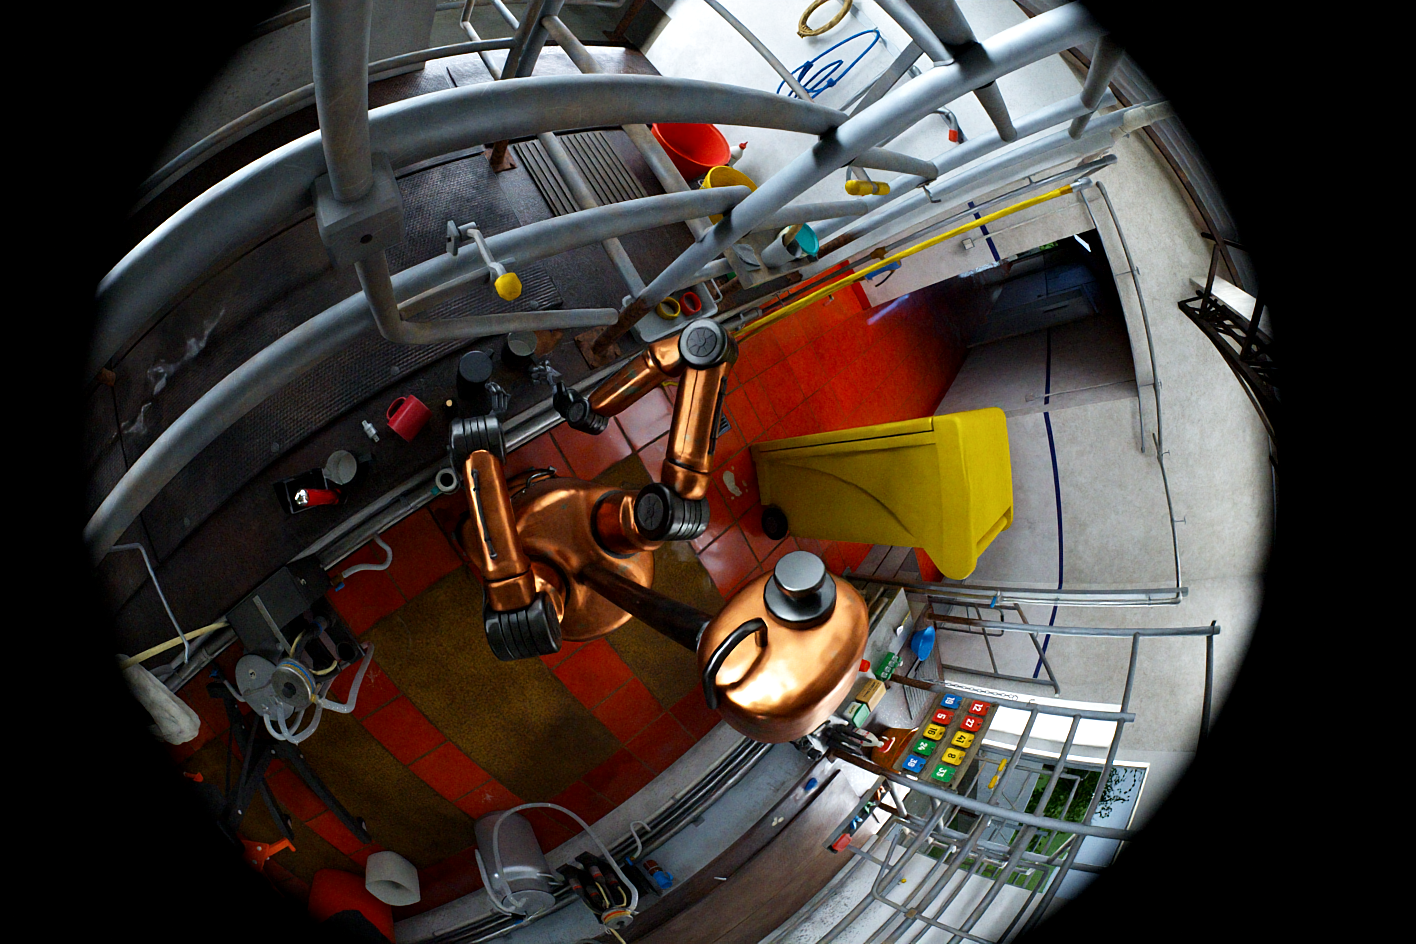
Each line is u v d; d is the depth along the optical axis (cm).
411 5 51.7
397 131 14.0
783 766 159.7
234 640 74.1
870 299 321.1
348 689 116.6
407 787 117.2
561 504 80.5
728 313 160.3
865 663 165.0
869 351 327.6
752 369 251.4
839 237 141.8
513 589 56.3
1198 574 123.3
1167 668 104.8
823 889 149.5
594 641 181.9
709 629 30.4
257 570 61.4
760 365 255.4
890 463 163.1
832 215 77.1
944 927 39.5
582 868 125.7
